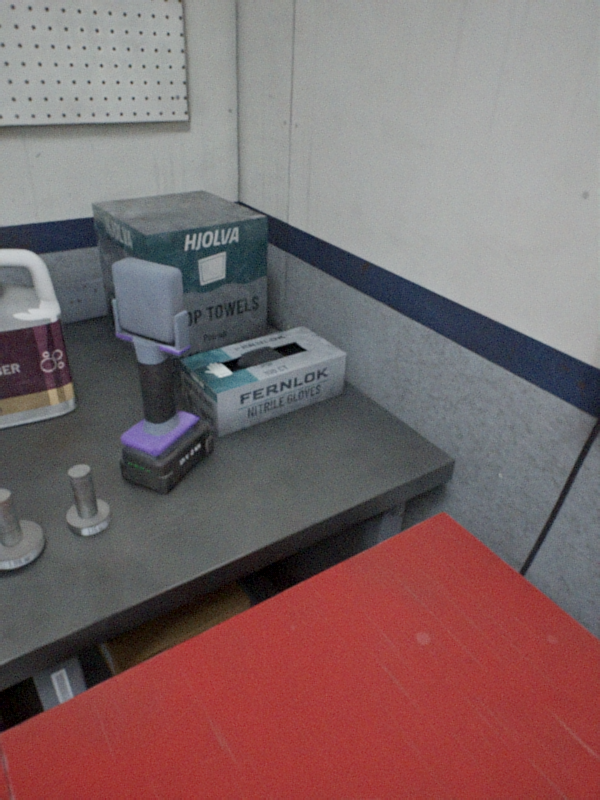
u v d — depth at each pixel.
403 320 0.932
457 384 0.868
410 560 0.652
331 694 0.514
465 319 0.821
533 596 0.617
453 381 0.874
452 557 0.659
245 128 1.179
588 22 0.579
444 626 0.580
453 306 0.833
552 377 0.726
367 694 0.516
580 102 0.607
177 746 0.471
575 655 0.558
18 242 1.071
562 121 0.628
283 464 0.812
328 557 1.385
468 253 0.785
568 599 0.800
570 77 0.609
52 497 0.735
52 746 0.467
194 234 0.920
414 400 0.962
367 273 0.976
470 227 0.770
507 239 0.727
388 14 0.790
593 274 0.645
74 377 0.990
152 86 1.048
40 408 0.865
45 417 0.876
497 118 0.693
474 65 0.700
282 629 0.569
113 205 1.009
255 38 1.066
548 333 0.714
